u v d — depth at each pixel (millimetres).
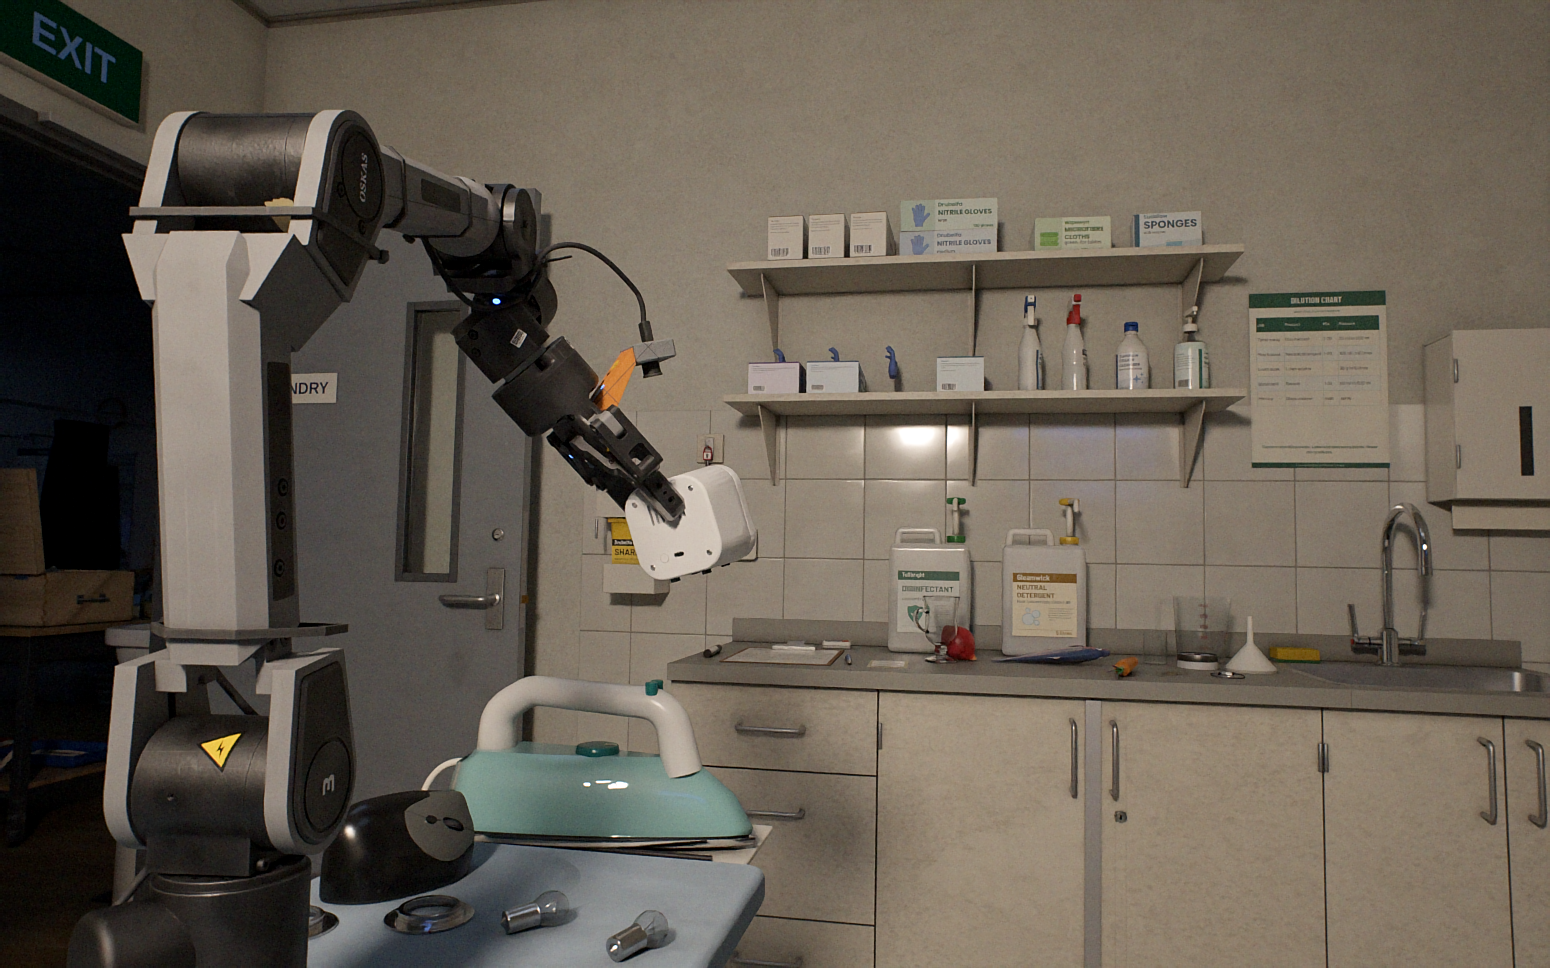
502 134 2738
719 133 2616
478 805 894
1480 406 2094
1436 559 2221
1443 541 2221
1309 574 2269
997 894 1836
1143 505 2349
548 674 2604
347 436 2531
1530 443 2071
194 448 410
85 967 393
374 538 2497
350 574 2503
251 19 2842
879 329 2499
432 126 2782
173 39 2565
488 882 751
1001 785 1848
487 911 690
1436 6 2300
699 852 891
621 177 2661
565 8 2728
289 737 413
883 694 1901
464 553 2447
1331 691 1728
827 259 2288
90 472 8401
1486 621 2194
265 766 416
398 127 2803
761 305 2562
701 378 2579
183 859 418
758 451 2537
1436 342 2185
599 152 2678
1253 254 2340
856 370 2261
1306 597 2267
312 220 423
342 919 669
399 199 544
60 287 9430
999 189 2465
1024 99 2468
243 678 2542
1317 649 2238
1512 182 2244
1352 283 2293
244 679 2541
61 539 8137
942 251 2294
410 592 2467
